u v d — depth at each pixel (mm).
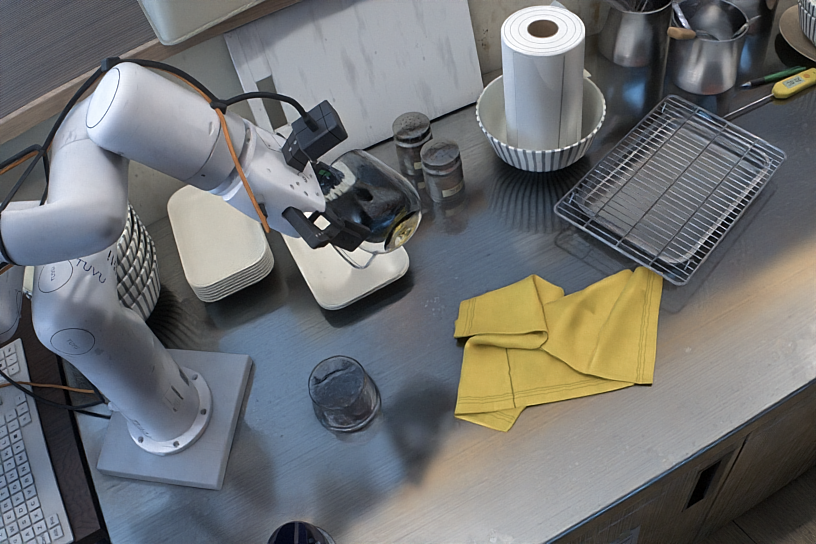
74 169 552
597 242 1132
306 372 1000
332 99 1113
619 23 1256
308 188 713
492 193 1168
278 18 983
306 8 998
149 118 556
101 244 580
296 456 939
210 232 1061
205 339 1015
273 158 685
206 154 613
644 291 1080
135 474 889
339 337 1029
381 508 914
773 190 1203
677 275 1066
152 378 815
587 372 1012
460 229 1131
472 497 930
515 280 1091
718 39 1255
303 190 703
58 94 824
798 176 1222
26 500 859
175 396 868
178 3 832
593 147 1227
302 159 705
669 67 1304
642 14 1232
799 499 1790
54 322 656
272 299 1054
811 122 1289
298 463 935
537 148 1126
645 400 1009
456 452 958
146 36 874
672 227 1108
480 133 1231
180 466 900
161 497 895
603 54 1339
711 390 1021
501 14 1235
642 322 1064
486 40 1263
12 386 942
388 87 1155
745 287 1107
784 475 1563
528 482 944
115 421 923
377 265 1082
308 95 1086
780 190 1204
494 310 1047
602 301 1072
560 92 1051
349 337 1030
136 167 1031
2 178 884
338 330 1035
